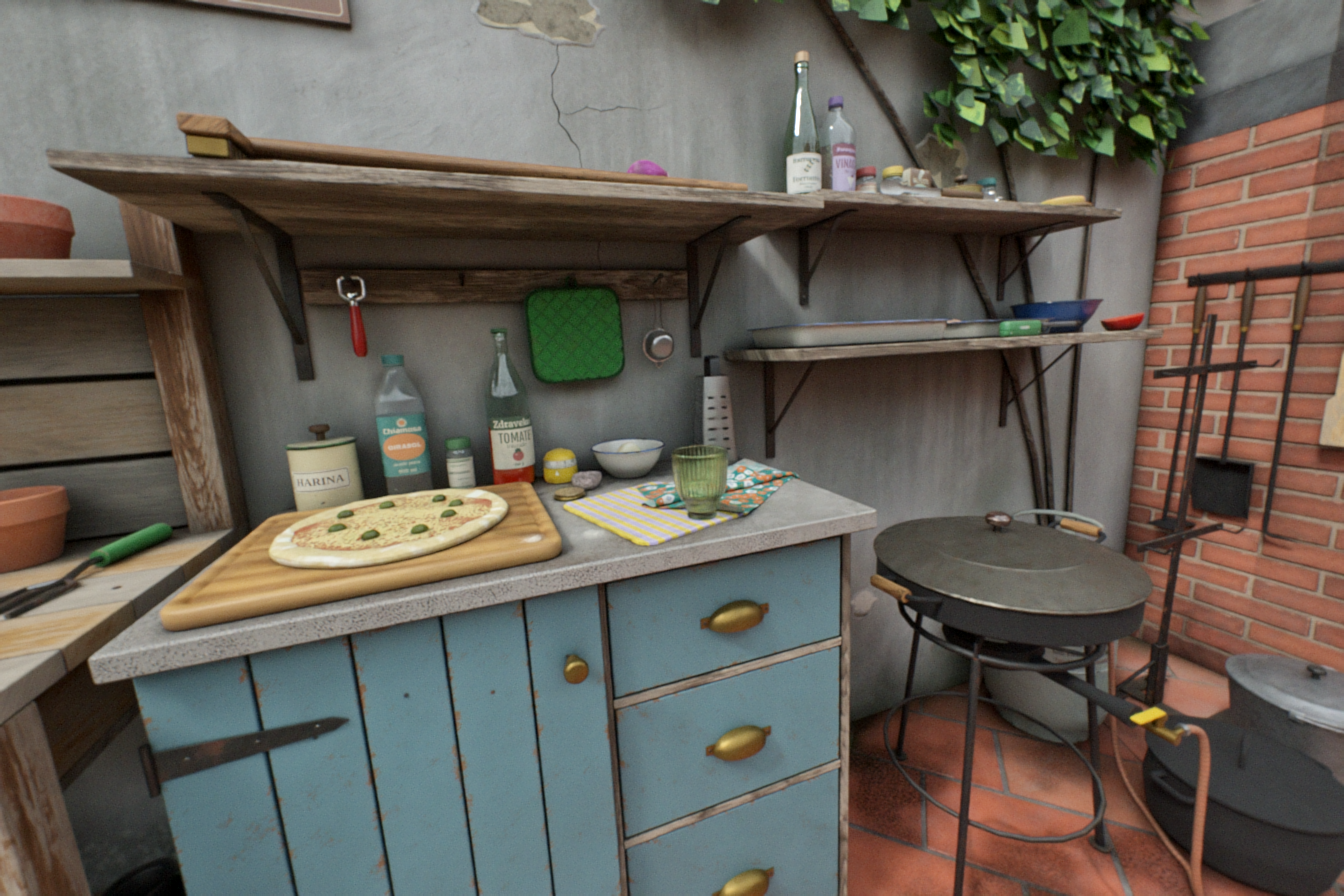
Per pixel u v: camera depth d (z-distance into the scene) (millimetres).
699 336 1166
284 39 846
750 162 1155
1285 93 1379
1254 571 1533
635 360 1128
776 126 1164
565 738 671
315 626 528
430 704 605
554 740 666
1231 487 1545
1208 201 1544
